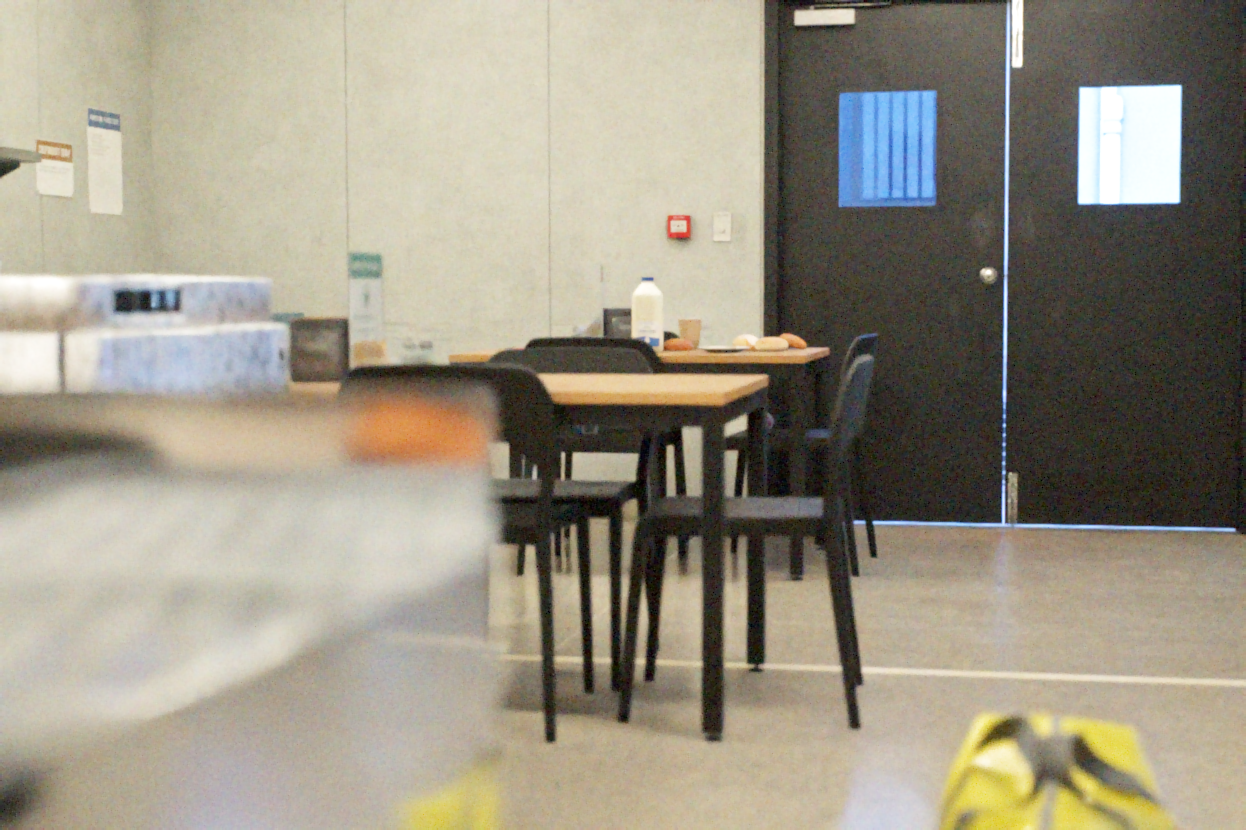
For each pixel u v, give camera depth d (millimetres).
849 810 3490
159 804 835
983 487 7647
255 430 1321
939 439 7668
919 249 7634
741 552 6931
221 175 8116
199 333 3392
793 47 7679
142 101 8070
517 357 5061
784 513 4233
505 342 7920
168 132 8150
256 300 3702
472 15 7856
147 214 8128
